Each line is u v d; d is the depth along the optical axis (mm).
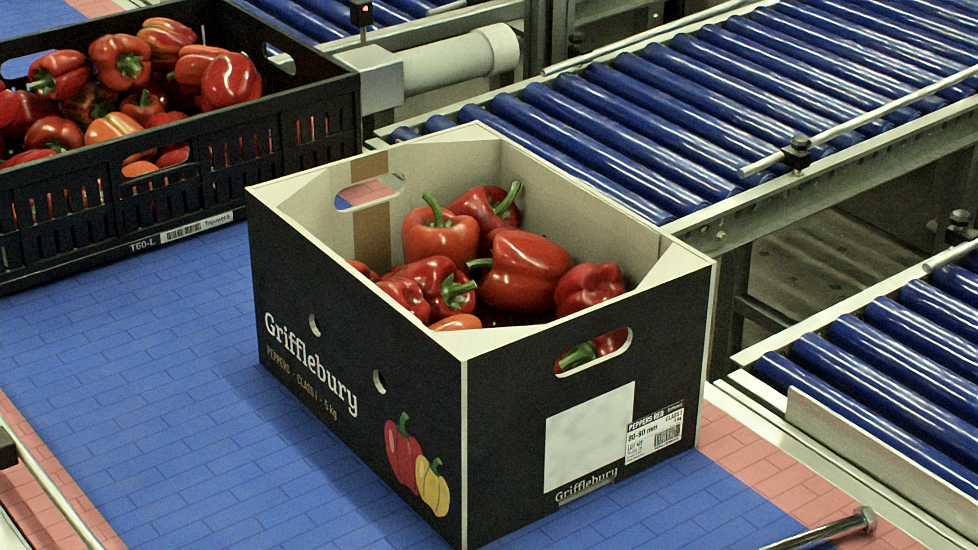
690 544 1405
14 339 1703
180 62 2031
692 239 1992
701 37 2501
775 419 1583
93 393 1612
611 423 1437
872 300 1772
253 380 1635
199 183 1884
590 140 2145
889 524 1432
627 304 1376
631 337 1402
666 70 2352
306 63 2057
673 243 1461
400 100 2246
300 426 1563
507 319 1622
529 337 1315
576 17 2730
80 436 1545
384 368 1406
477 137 1669
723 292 2879
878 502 1468
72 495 1462
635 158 2139
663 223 1953
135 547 1396
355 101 1982
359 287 1398
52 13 2609
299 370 1578
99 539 1405
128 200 1830
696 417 1517
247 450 1526
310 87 1925
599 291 1507
